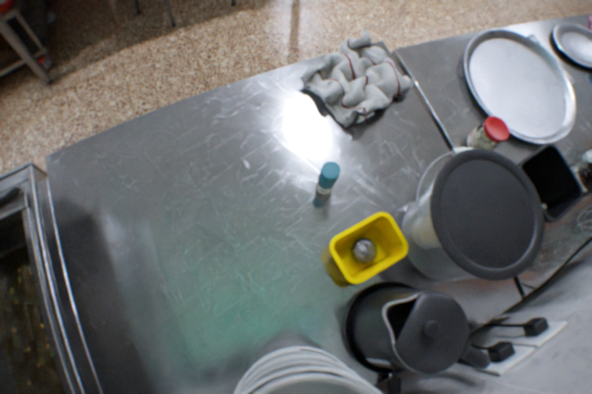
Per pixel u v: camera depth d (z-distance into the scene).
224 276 0.680
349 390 0.410
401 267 0.710
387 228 0.688
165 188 0.723
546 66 0.902
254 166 0.751
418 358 0.450
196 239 0.697
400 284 0.678
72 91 1.688
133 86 1.715
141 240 0.688
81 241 0.676
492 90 0.868
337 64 0.810
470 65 0.886
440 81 0.869
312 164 0.762
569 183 0.668
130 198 0.711
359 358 0.634
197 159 0.747
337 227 0.725
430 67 0.880
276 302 0.673
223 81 1.754
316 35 1.886
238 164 0.750
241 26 1.872
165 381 0.611
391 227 0.673
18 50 1.378
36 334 0.735
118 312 0.642
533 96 0.870
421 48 0.898
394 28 1.951
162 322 0.644
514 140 0.836
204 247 0.694
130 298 0.652
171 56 1.784
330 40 1.882
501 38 0.919
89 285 0.651
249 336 0.650
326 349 0.653
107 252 0.674
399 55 0.883
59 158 0.725
